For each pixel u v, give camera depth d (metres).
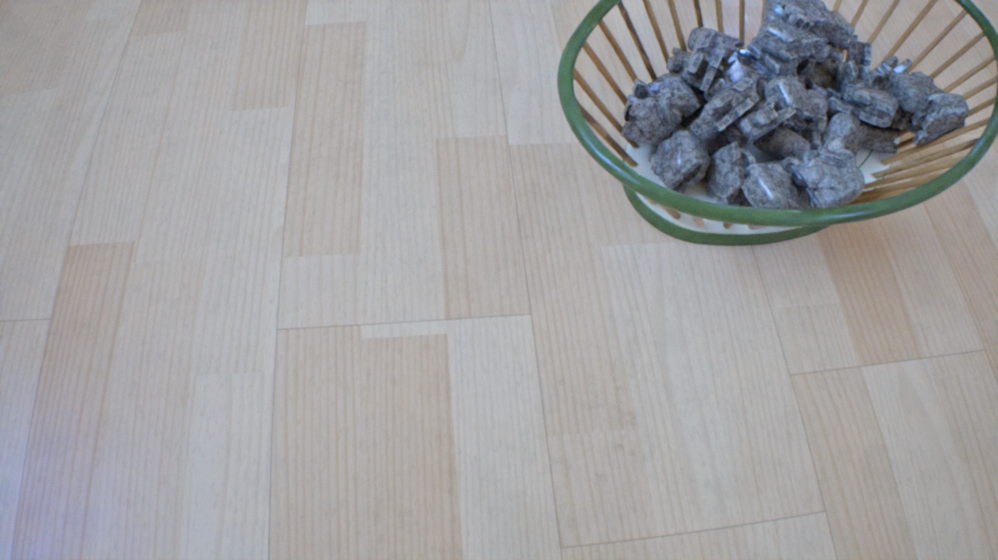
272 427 0.512
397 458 0.504
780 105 0.578
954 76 0.747
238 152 0.645
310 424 0.515
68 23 0.742
